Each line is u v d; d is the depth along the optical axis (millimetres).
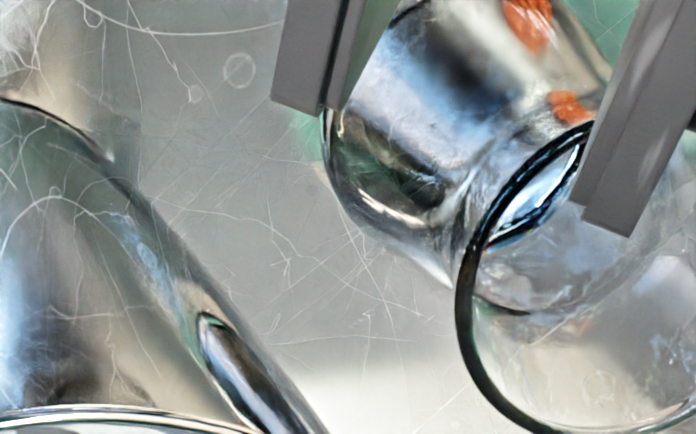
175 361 172
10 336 170
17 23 279
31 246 198
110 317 179
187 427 158
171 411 158
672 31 129
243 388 174
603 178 144
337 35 144
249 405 169
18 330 172
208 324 193
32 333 171
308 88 149
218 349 184
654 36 131
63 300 181
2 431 152
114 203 231
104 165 260
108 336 173
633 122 137
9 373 161
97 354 168
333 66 147
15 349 167
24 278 187
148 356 171
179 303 195
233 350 188
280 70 149
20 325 173
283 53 147
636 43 135
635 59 134
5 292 182
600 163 144
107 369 164
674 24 128
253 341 203
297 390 198
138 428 156
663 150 138
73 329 173
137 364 167
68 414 154
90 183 237
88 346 169
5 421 152
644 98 135
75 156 253
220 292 221
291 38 145
